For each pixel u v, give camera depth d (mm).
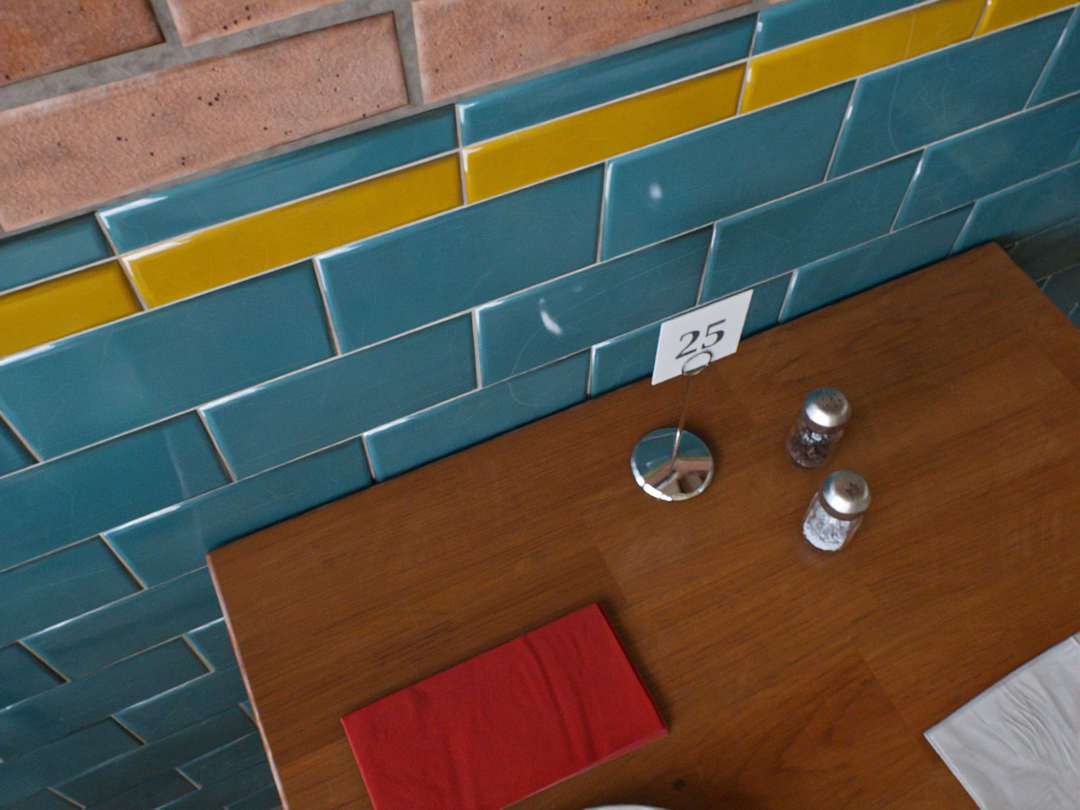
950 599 780
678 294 818
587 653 743
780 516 817
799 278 888
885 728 724
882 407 877
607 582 783
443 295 685
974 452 853
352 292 642
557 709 720
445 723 712
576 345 809
